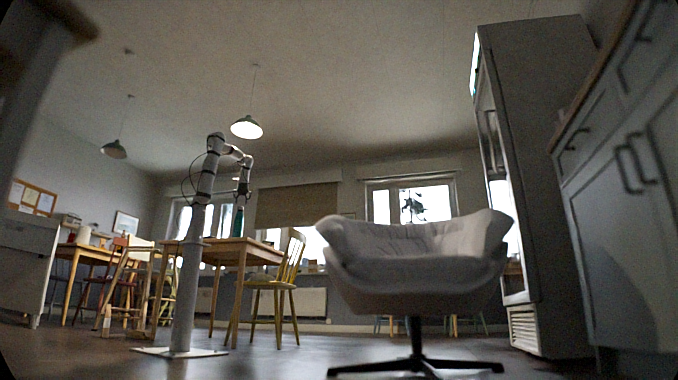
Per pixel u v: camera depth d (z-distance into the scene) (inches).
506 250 46.62
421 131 182.46
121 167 218.88
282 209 216.30
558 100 64.55
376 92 151.02
